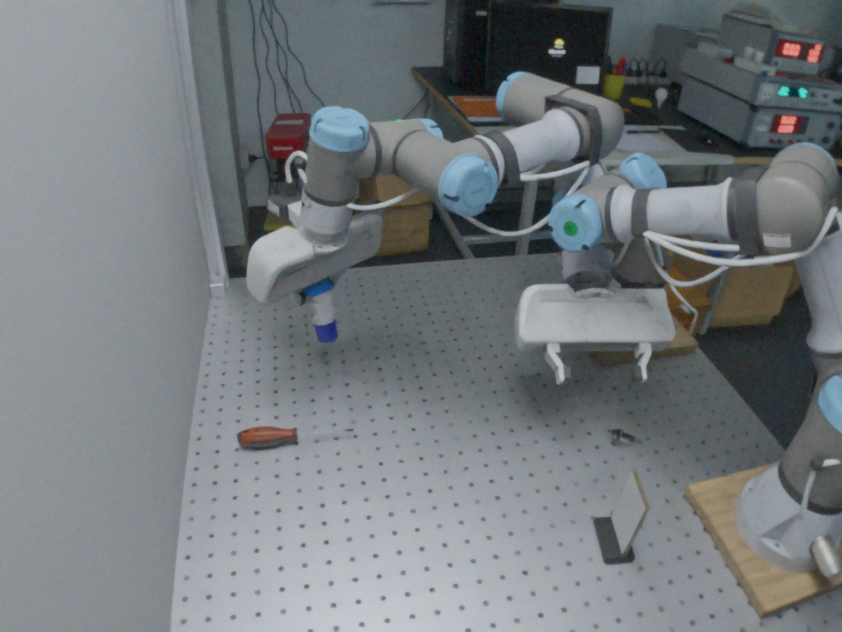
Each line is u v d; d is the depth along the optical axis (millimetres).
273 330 917
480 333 926
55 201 371
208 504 644
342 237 727
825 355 574
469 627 537
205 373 828
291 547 604
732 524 612
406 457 715
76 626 321
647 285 730
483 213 2969
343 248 750
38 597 282
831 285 548
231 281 1030
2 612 242
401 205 2401
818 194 459
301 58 2357
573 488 679
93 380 420
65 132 391
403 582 576
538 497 668
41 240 346
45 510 312
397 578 579
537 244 2716
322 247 706
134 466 493
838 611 529
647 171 668
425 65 2492
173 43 759
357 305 979
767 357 2063
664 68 2412
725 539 596
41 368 333
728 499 641
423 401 802
